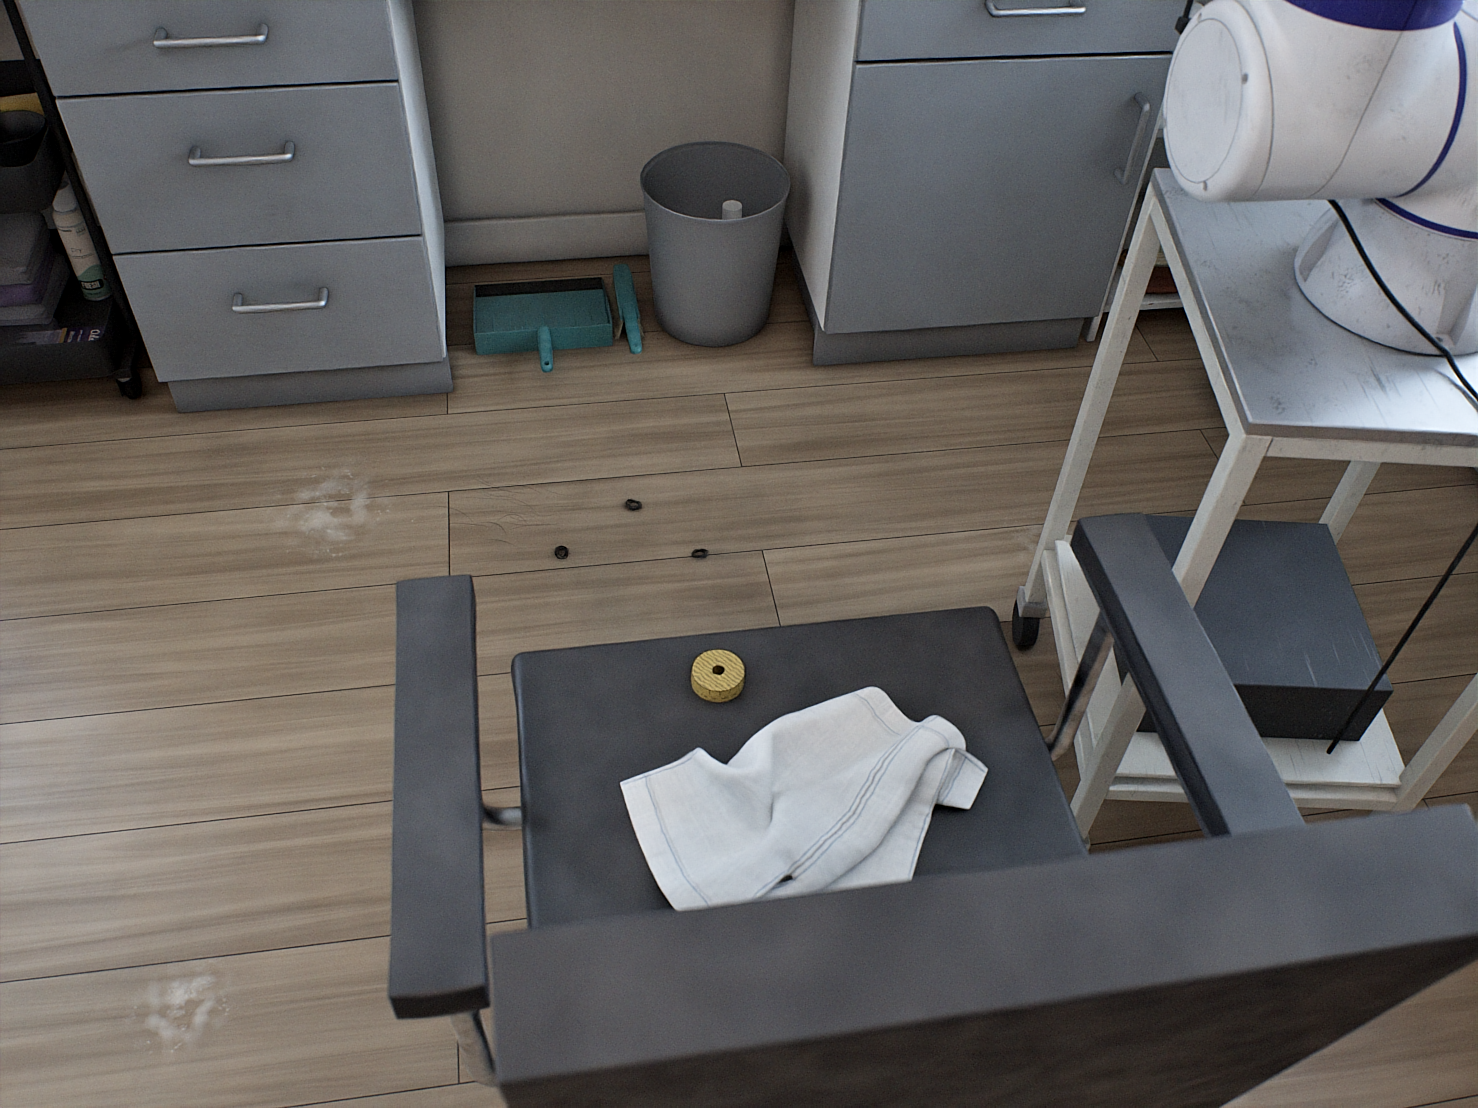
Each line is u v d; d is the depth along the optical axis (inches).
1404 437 41.48
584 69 87.21
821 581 75.99
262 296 76.30
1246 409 41.62
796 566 76.74
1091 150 78.22
